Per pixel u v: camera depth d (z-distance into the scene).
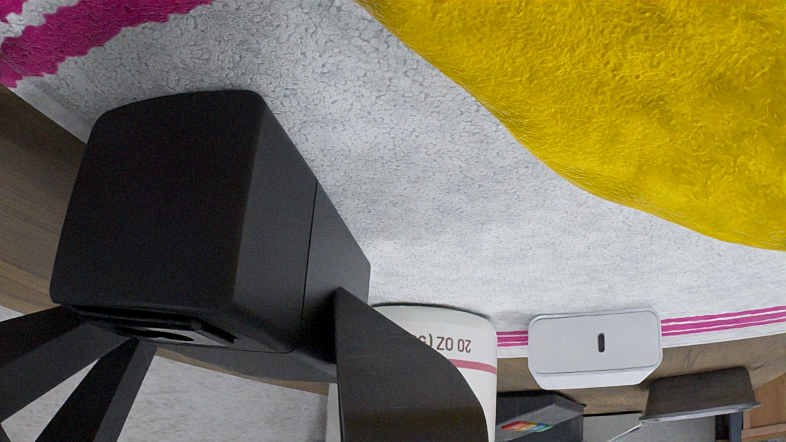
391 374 0.084
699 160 0.068
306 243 0.114
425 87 0.095
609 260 0.171
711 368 0.460
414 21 0.065
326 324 0.127
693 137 0.067
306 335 0.113
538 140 0.080
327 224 0.130
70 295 0.086
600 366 0.222
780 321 0.256
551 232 0.152
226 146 0.091
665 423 1.871
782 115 0.055
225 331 0.091
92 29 0.082
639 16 0.057
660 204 0.080
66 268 0.089
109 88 0.098
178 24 0.081
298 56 0.089
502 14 0.061
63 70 0.092
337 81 0.095
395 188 0.133
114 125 0.099
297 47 0.087
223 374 0.650
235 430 0.649
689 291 0.202
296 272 0.108
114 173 0.093
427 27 0.065
